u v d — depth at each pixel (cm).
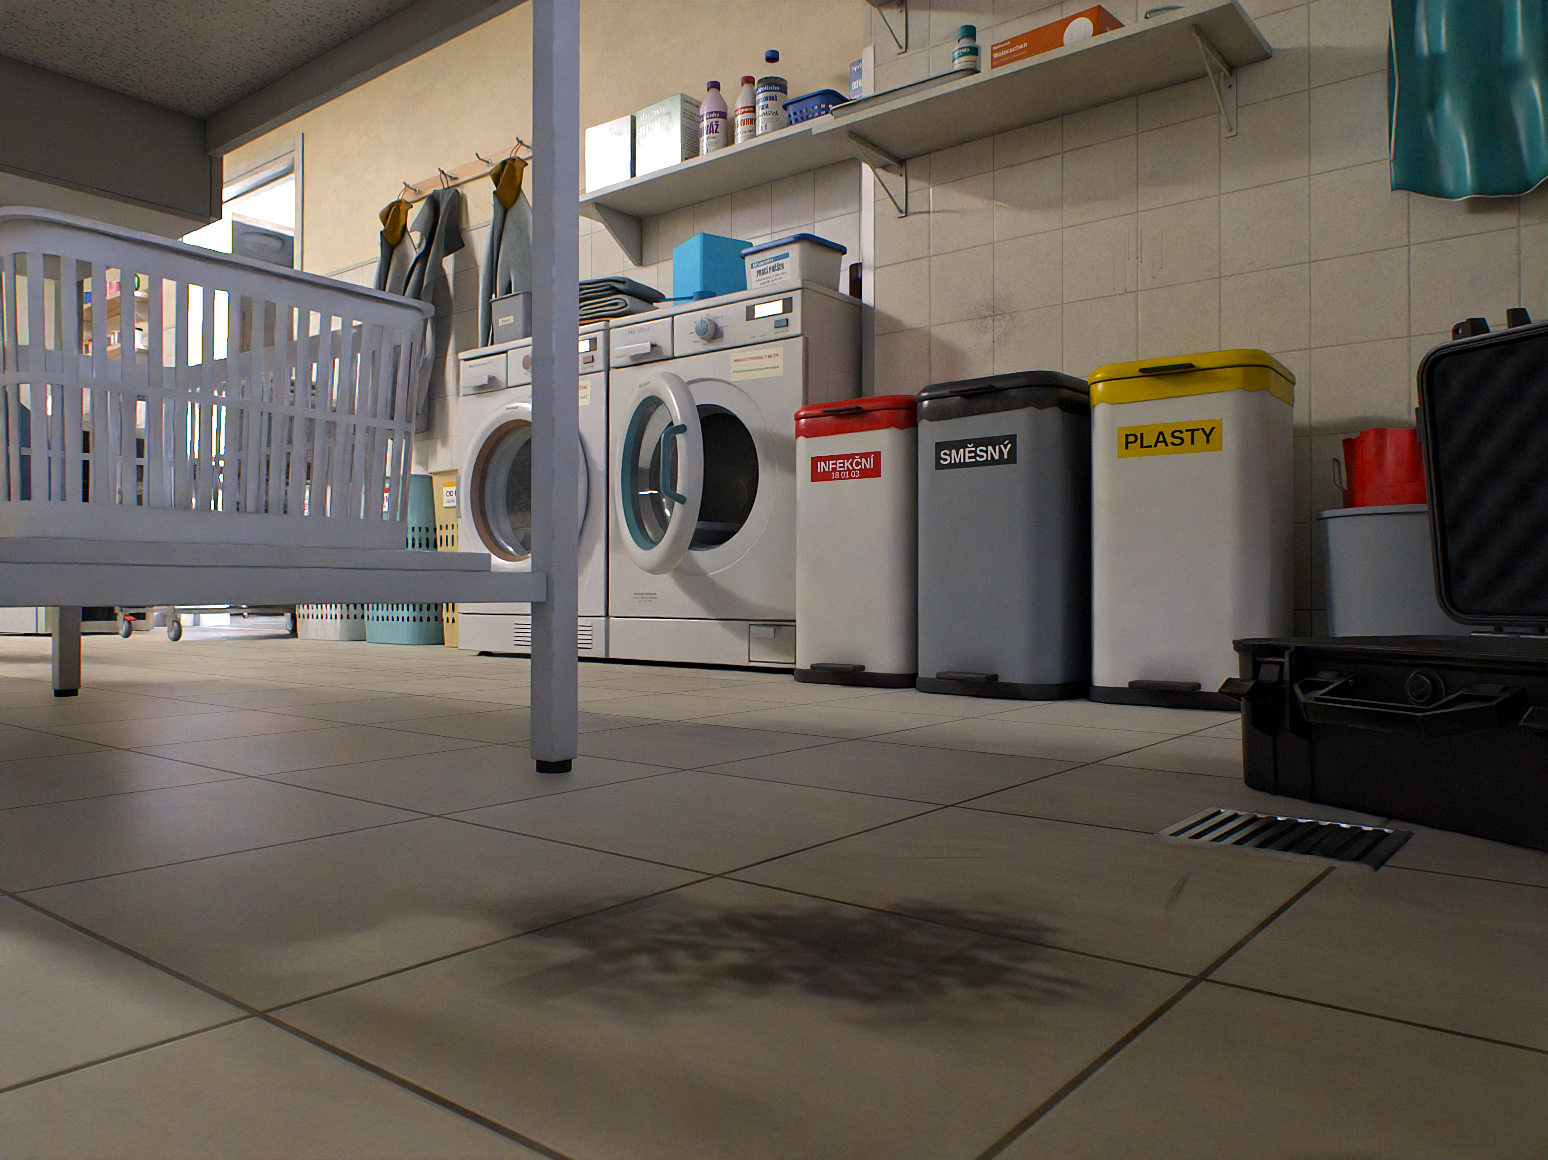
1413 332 183.5
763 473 246.5
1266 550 169.7
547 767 111.2
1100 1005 49.2
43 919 61.8
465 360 314.2
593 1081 41.5
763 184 321.4
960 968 54.0
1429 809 85.6
